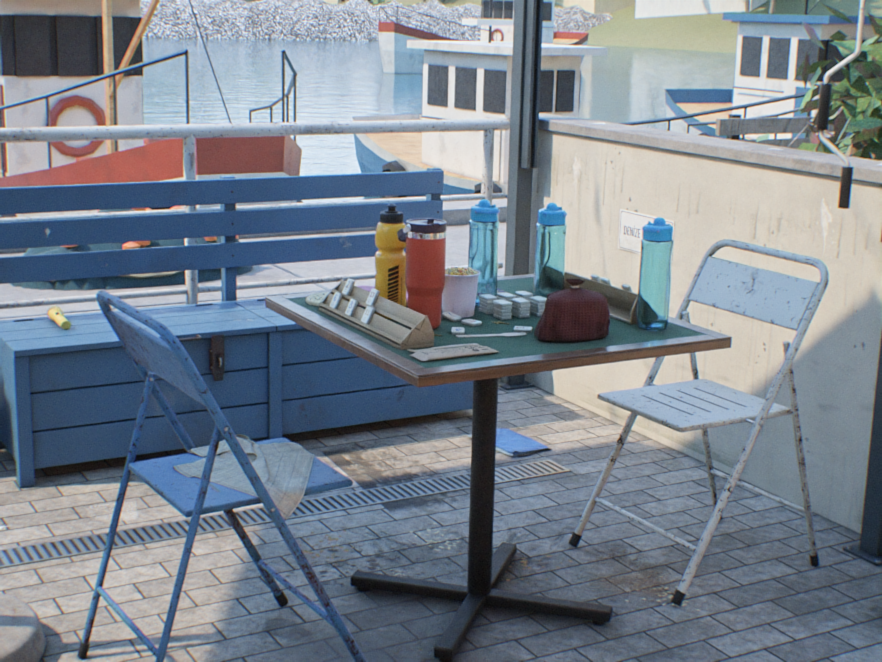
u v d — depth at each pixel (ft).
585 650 10.349
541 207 17.058
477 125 17.166
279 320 14.615
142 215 14.767
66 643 10.247
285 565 11.771
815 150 18.942
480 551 10.866
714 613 11.047
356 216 16.009
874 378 12.490
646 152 15.111
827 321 12.940
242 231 15.348
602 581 11.610
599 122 16.483
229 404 14.399
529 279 11.986
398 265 10.213
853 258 12.578
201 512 8.871
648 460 14.777
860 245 12.488
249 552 10.675
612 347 9.621
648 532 12.731
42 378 13.356
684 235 14.671
